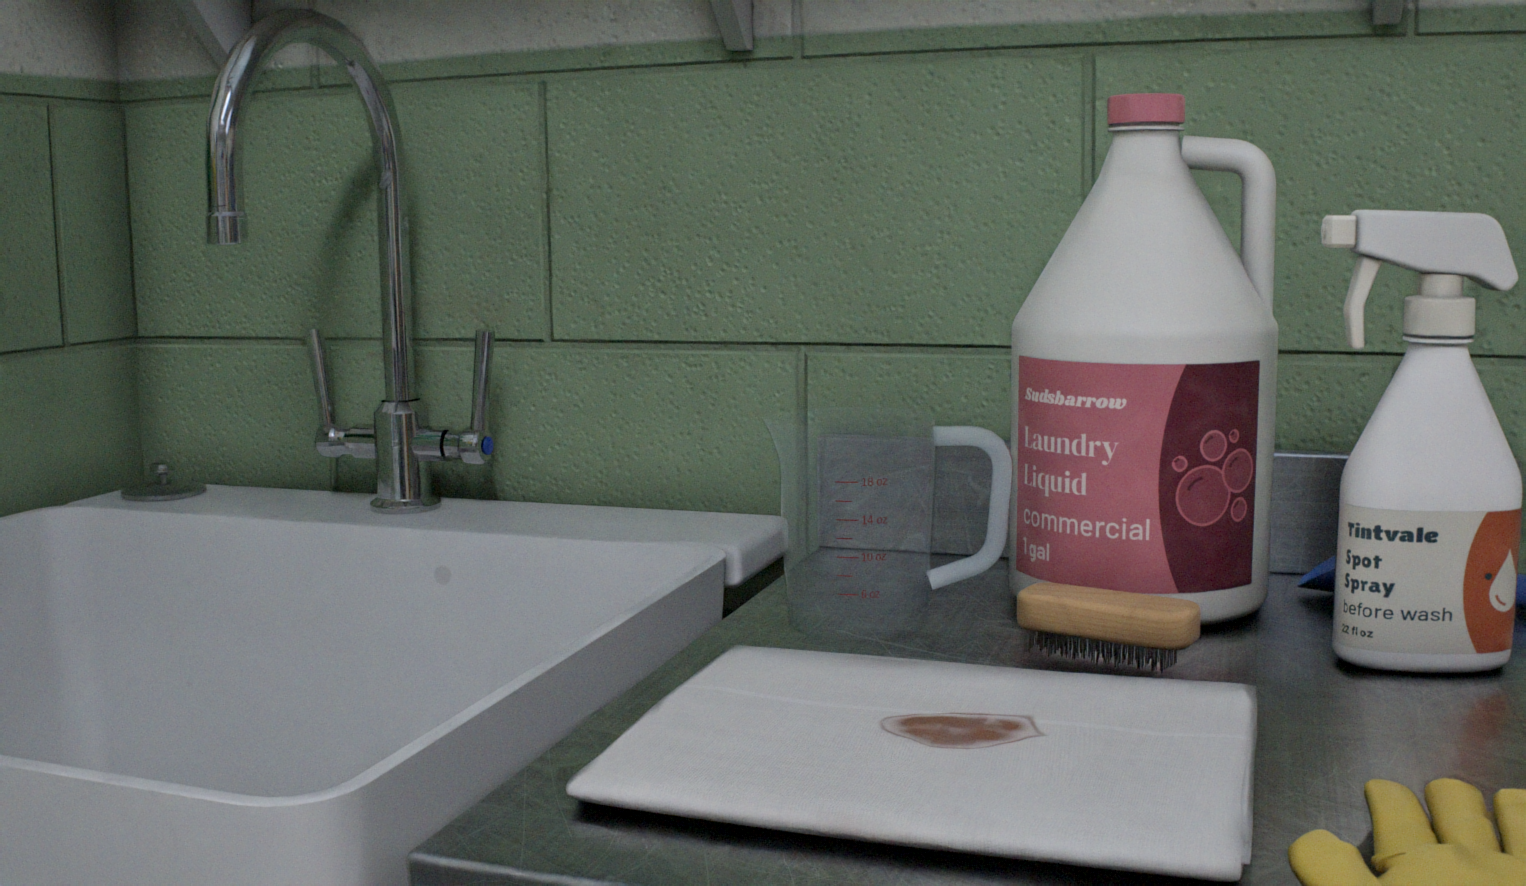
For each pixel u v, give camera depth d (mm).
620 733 675
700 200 1063
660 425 1099
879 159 1015
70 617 1149
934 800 558
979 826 535
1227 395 803
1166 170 830
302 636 1085
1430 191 901
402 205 1079
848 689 693
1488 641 726
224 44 1134
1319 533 939
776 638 826
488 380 1078
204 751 1126
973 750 610
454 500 1147
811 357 1052
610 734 674
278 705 1098
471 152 1118
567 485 1133
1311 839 506
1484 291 899
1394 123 902
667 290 1081
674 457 1099
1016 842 525
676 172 1066
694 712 664
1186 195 828
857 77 1011
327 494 1181
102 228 1210
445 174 1128
